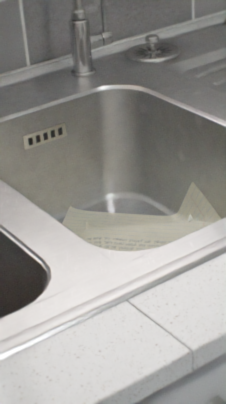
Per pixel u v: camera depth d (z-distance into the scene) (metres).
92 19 1.162
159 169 1.043
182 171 1.002
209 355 0.580
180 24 1.259
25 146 0.998
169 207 1.047
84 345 0.579
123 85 1.041
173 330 0.588
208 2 1.279
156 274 0.647
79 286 0.642
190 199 1.002
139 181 1.083
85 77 1.075
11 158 0.992
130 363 0.558
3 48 1.094
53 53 1.144
